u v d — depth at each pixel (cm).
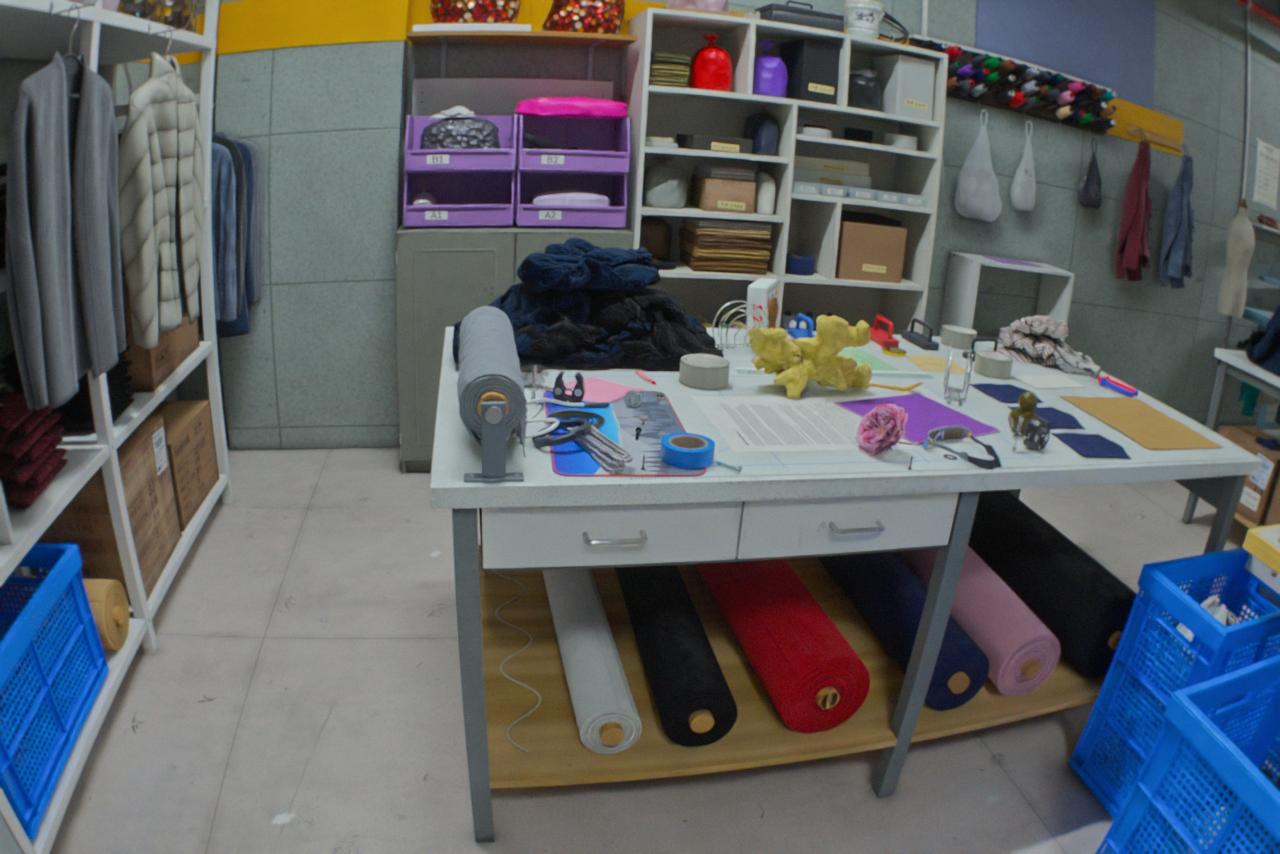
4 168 151.5
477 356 133.7
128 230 168.7
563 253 194.7
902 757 166.2
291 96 285.3
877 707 174.0
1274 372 254.0
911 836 158.0
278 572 245.9
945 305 386.1
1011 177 369.5
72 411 177.9
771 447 145.0
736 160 343.9
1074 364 213.9
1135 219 373.6
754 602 183.4
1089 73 353.3
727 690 159.7
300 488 303.7
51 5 114.4
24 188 109.4
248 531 268.6
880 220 330.5
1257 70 366.4
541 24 310.3
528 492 125.5
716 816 165.4
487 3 278.9
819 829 161.5
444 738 183.9
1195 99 368.2
